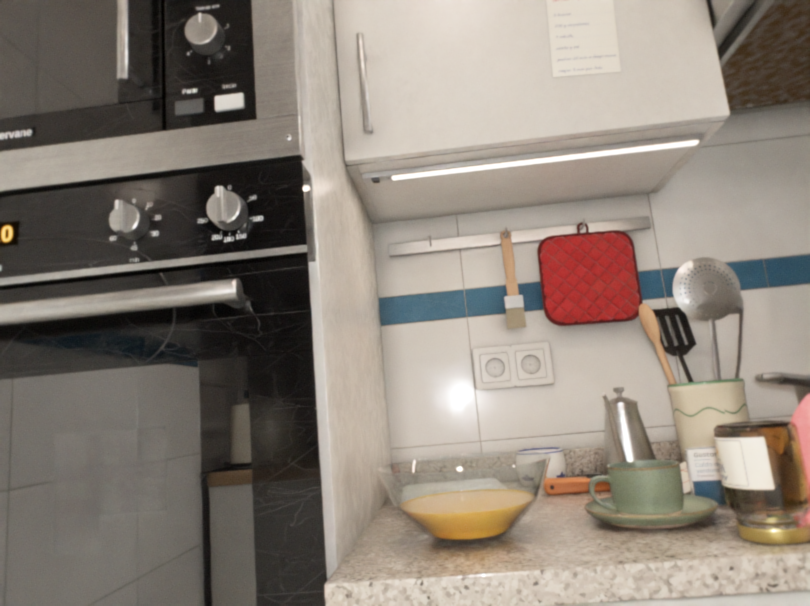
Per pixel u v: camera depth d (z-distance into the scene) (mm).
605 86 909
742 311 1004
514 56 932
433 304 1206
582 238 1165
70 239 647
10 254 651
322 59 823
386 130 930
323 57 834
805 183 1181
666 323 1134
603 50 918
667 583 516
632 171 1076
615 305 1132
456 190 1094
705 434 945
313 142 699
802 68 1032
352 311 863
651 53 912
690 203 1195
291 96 654
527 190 1127
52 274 641
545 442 1138
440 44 948
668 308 1151
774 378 787
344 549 643
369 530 772
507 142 911
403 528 765
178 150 655
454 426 1159
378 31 962
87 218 650
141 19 708
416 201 1134
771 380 806
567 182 1103
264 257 626
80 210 652
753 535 556
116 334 623
